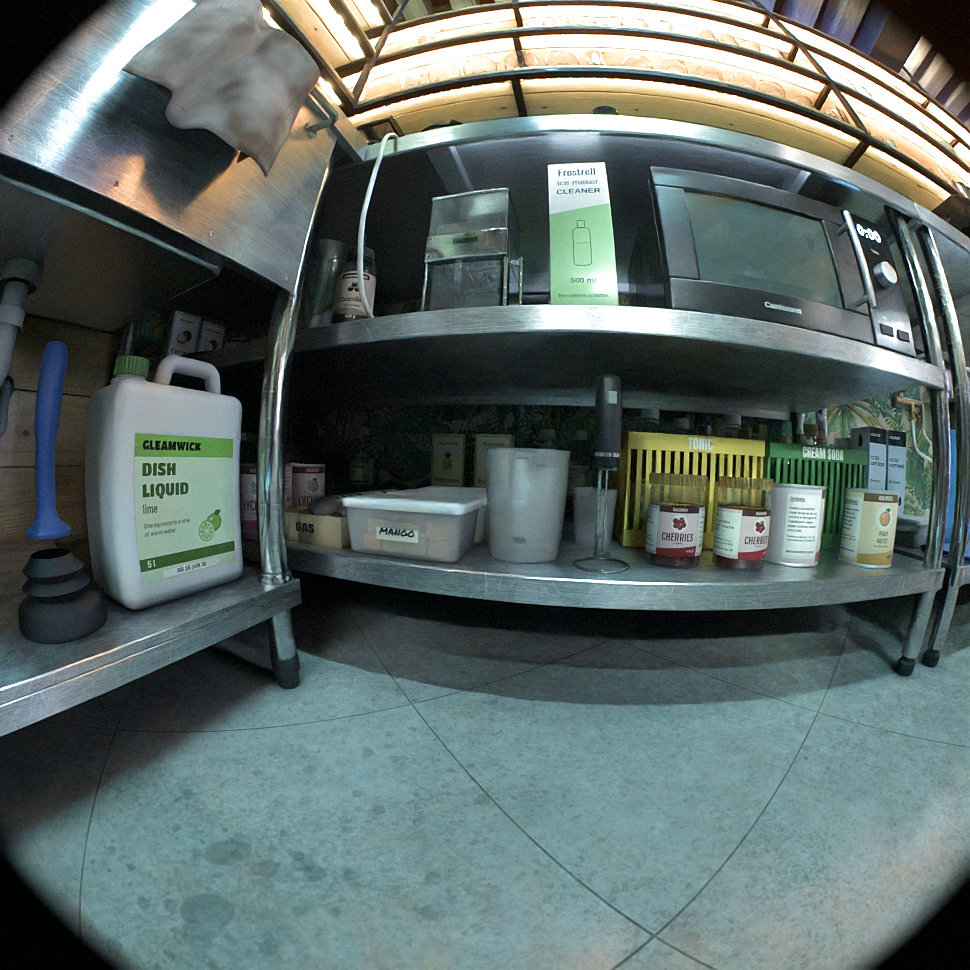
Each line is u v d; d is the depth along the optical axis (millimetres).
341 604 777
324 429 1160
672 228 408
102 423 241
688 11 495
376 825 233
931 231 268
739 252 396
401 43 847
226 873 129
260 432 410
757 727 341
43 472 168
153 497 280
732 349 457
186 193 198
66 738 159
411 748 353
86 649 165
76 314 318
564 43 695
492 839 230
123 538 245
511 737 385
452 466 935
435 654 593
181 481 317
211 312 1014
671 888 153
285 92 190
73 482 462
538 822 250
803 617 654
